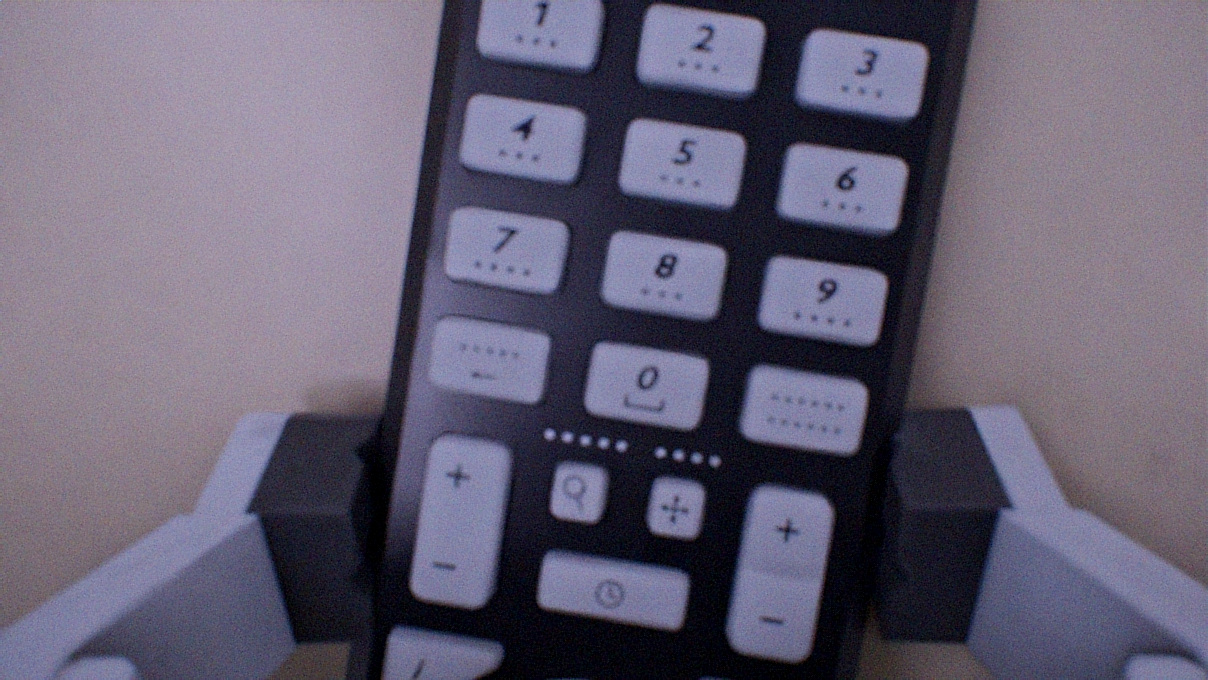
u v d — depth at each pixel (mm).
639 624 101
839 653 101
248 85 115
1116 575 84
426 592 99
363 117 115
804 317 96
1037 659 93
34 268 118
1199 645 77
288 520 95
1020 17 110
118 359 119
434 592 99
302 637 104
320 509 95
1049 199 112
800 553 98
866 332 96
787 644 98
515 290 101
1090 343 114
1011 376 115
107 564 89
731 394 99
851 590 100
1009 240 113
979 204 113
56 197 117
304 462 100
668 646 101
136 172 116
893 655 119
